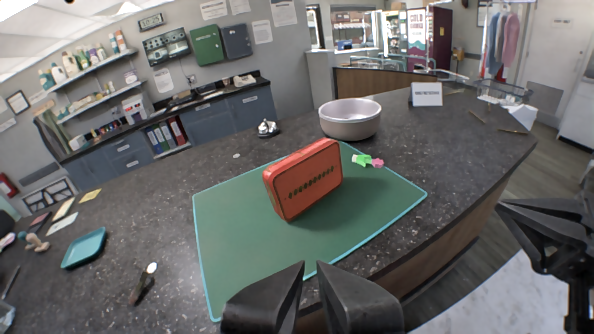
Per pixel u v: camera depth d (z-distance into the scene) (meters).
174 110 1.754
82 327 0.214
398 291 0.584
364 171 0.494
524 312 0.222
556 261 0.088
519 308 0.232
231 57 2.099
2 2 0.532
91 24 1.648
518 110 0.801
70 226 0.473
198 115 1.886
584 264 0.069
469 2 2.796
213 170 0.624
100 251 0.376
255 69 2.339
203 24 1.863
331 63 2.034
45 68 1.285
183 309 0.264
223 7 1.841
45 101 1.424
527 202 0.120
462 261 0.995
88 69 1.392
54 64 1.223
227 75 2.253
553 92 1.781
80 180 1.618
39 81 1.303
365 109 0.719
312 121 0.819
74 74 1.354
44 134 1.488
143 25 1.586
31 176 1.623
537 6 1.521
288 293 0.074
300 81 2.618
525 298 0.241
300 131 0.755
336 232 0.360
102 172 1.705
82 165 1.569
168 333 0.227
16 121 1.308
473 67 3.408
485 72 2.033
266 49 2.262
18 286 0.265
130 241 0.402
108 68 1.647
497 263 0.895
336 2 4.528
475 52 3.213
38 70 1.251
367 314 0.054
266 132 0.743
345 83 2.026
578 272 0.072
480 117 0.645
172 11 1.661
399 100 0.896
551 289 0.227
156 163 0.756
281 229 0.387
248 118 2.099
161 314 0.254
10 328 0.178
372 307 0.056
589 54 1.179
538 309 0.214
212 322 0.246
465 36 3.262
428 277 0.706
